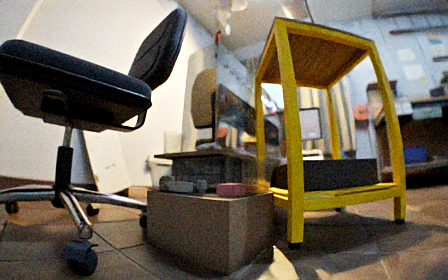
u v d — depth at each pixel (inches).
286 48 21.32
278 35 21.75
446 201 21.28
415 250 10.20
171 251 16.00
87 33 47.49
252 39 119.85
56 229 15.63
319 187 21.11
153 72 22.67
